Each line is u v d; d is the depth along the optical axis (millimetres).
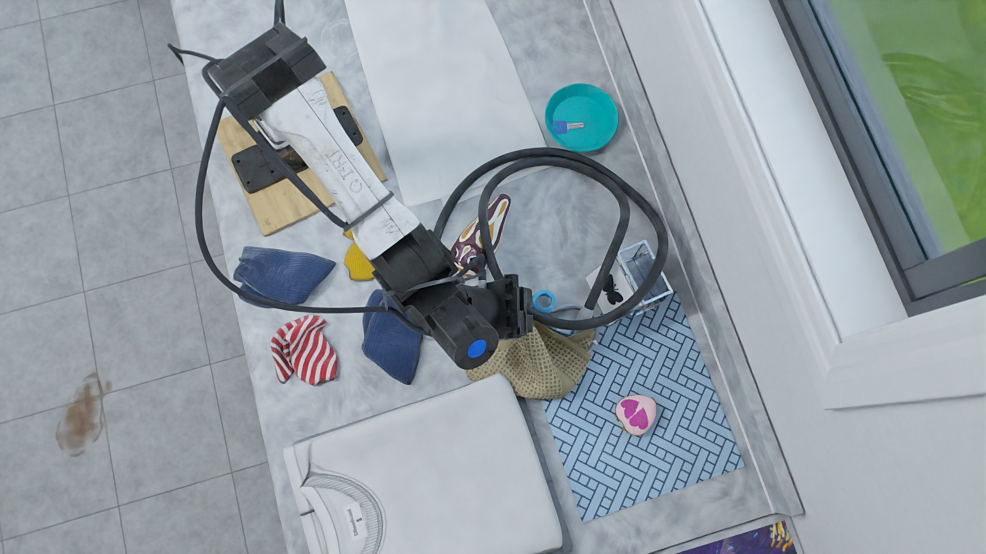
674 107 1001
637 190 1110
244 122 646
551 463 1007
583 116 1135
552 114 1132
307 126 674
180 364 1922
